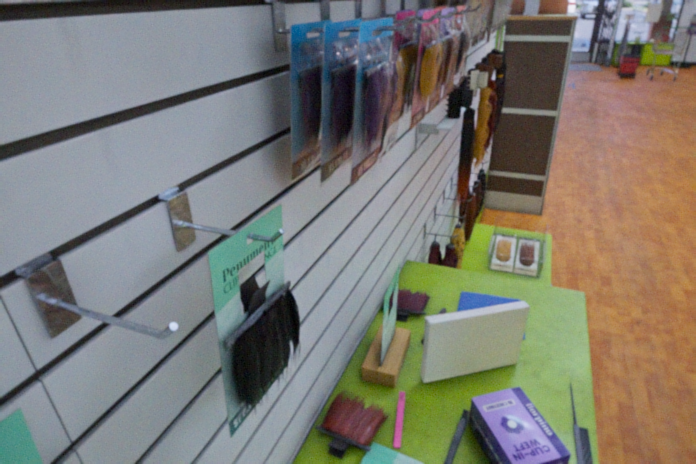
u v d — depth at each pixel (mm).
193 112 410
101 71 318
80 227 321
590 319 2418
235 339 384
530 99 3203
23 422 223
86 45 304
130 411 393
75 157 309
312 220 711
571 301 1111
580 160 4668
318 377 809
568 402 838
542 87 3139
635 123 5891
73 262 320
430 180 1465
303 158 555
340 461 747
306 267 687
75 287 325
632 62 8668
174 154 396
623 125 5818
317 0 598
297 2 570
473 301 1114
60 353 335
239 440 578
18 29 262
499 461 699
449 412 828
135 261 374
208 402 501
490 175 3561
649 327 2344
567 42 2961
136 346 389
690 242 3110
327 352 827
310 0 599
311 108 516
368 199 911
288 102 563
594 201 3759
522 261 2076
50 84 285
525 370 914
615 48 10356
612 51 10422
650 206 3642
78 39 298
